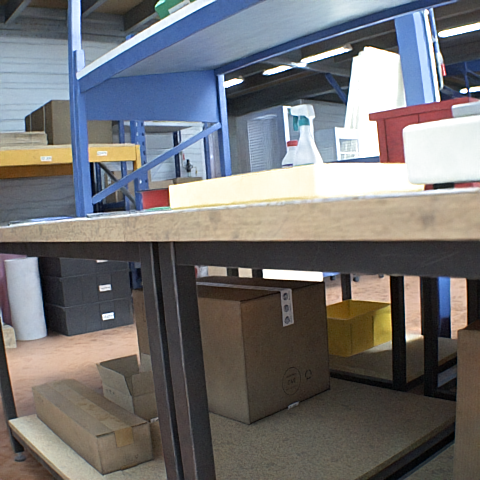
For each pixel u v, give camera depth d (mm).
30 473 1716
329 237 521
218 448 1527
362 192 680
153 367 905
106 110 2066
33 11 4797
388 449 1406
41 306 4004
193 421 844
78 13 1994
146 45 1585
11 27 4686
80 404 1614
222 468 1394
